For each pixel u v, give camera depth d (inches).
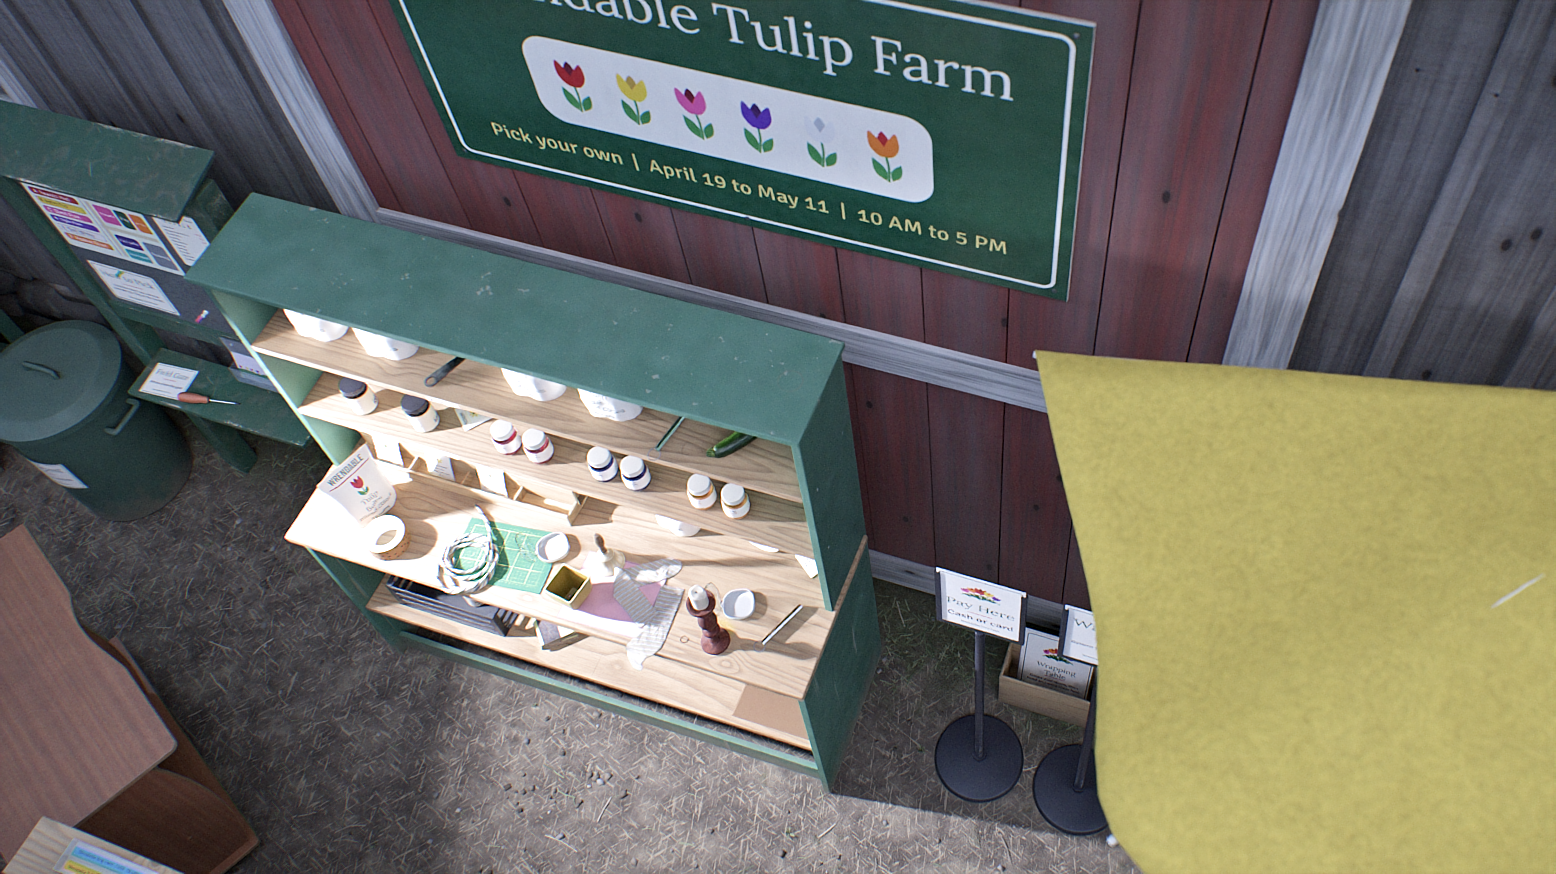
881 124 101.78
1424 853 70.35
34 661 137.64
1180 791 72.35
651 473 130.90
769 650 132.35
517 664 166.86
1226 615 78.77
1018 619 123.28
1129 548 83.81
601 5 101.32
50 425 160.26
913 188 106.55
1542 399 77.92
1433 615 73.28
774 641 132.89
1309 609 76.53
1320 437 82.03
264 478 183.79
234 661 168.00
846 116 102.34
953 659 165.52
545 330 113.70
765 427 107.31
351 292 116.72
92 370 164.35
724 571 137.57
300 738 161.91
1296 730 72.19
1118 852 151.56
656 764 158.95
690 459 118.73
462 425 134.71
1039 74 92.61
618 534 140.47
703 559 138.45
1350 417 81.73
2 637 139.33
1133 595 82.13
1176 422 85.81
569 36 105.33
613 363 111.47
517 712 163.21
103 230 138.96
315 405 136.77
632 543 139.79
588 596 136.26
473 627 155.36
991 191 103.84
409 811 156.43
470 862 152.83
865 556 142.84
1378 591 75.47
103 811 131.10
